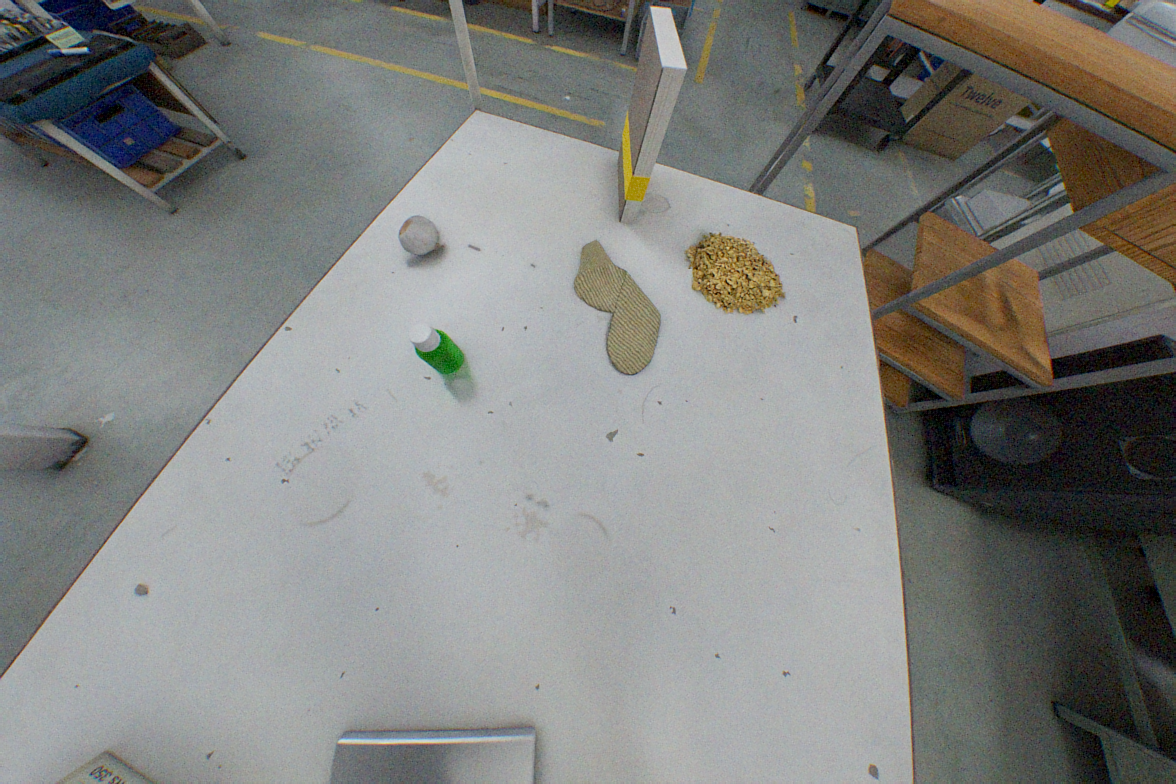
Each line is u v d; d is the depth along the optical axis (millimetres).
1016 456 846
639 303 373
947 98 1839
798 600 266
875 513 305
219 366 995
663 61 270
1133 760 625
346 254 383
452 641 232
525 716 217
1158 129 399
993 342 782
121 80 975
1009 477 827
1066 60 415
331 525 258
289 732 199
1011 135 2463
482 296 375
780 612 260
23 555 716
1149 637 870
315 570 243
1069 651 841
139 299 1068
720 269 415
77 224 1182
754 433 332
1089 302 1055
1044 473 764
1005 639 848
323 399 304
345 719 205
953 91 1807
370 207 1367
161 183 1188
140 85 1199
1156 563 698
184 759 185
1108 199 485
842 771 215
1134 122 410
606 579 261
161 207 1212
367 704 211
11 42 900
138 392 930
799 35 2889
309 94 1708
